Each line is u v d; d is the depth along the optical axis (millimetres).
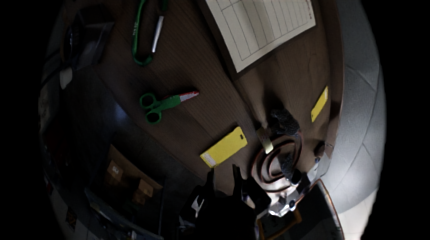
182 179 1730
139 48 166
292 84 236
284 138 317
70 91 701
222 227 86
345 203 219
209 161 307
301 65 215
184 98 217
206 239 80
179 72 200
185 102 227
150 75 192
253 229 89
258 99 244
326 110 304
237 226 86
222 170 335
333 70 205
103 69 160
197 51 188
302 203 1315
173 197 1986
